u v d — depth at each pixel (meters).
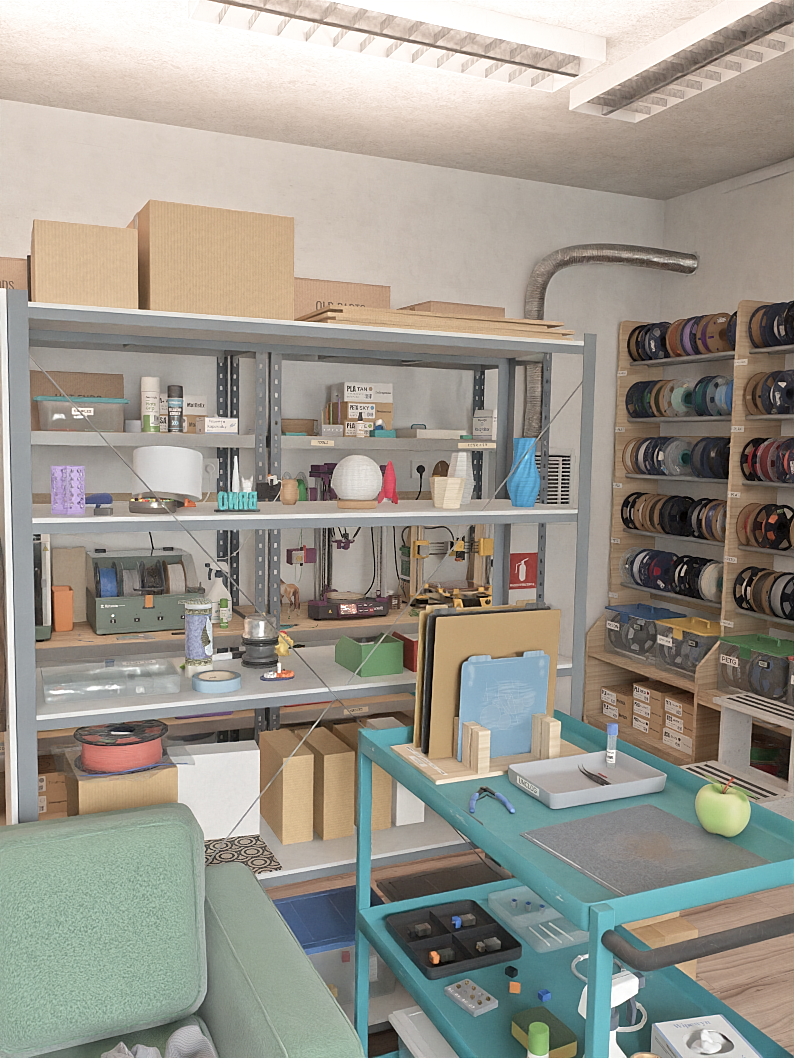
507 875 2.553
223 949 1.633
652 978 1.697
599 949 1.139
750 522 4.000
